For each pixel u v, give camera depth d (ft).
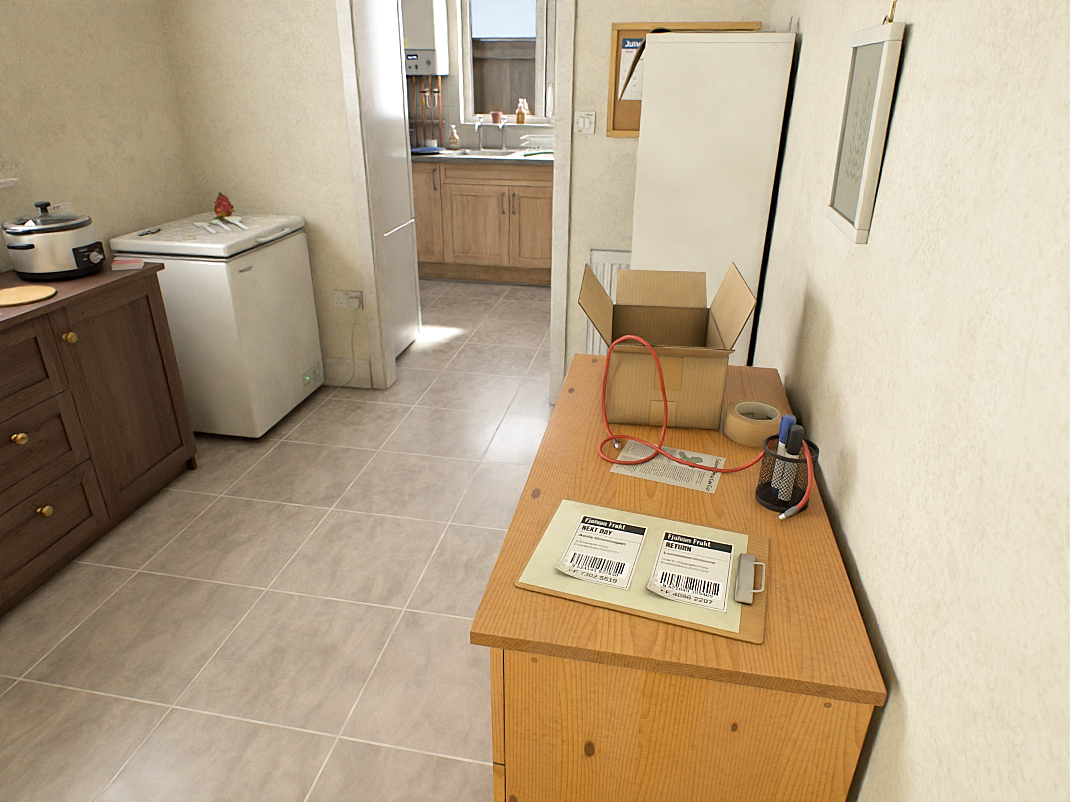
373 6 10.139
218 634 6.319
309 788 4.959
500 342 13.315
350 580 7.006
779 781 2.873
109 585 6.917
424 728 5.421
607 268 9.615
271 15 9.247
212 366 9.136
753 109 6.110
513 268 16.880
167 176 9.889
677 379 4.240
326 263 10.602
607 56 8.680
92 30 8.418
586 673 2.828
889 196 3.183
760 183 6.351
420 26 15.692
